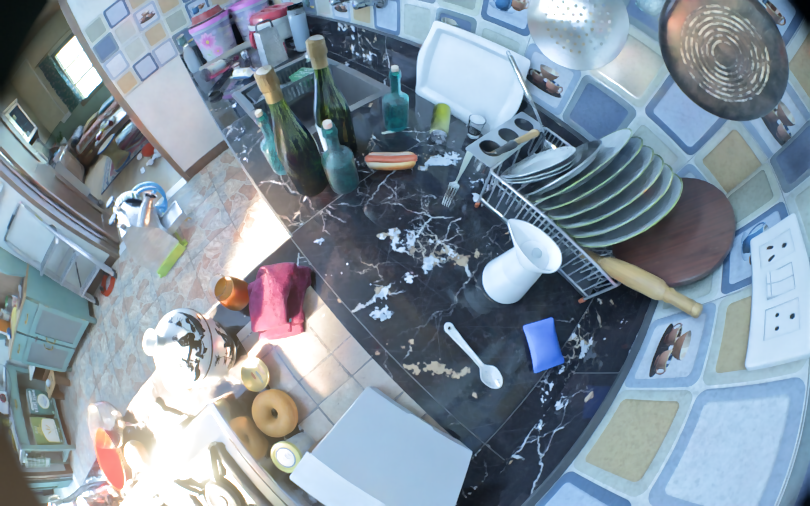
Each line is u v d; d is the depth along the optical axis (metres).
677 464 0.121
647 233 0.380
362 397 0.364
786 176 0.109
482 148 0.522
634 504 0.126
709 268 0.239
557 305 0.507
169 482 0.217
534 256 0.368
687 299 0.239
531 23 0.236
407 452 0.312
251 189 1.490
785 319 0.077
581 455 0.262
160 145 1.120
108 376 0.865
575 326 0.490
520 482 0.295
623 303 0.469
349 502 0.228
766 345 0.093
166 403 0.358
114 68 0.487
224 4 0.776
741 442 0.067
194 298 1.187
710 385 0.151
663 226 0.353
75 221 0.742
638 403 0.248
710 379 0.155
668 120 0.323
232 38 0.908
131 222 0.870
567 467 0.263
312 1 0.756
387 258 0.528
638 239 0.393
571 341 0.478
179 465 0.241
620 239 0.341
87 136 1.381
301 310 0.449
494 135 0.509
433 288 0.509
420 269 0.523
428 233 0.554
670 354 0.254
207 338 0.325
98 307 1.039
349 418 0.323
